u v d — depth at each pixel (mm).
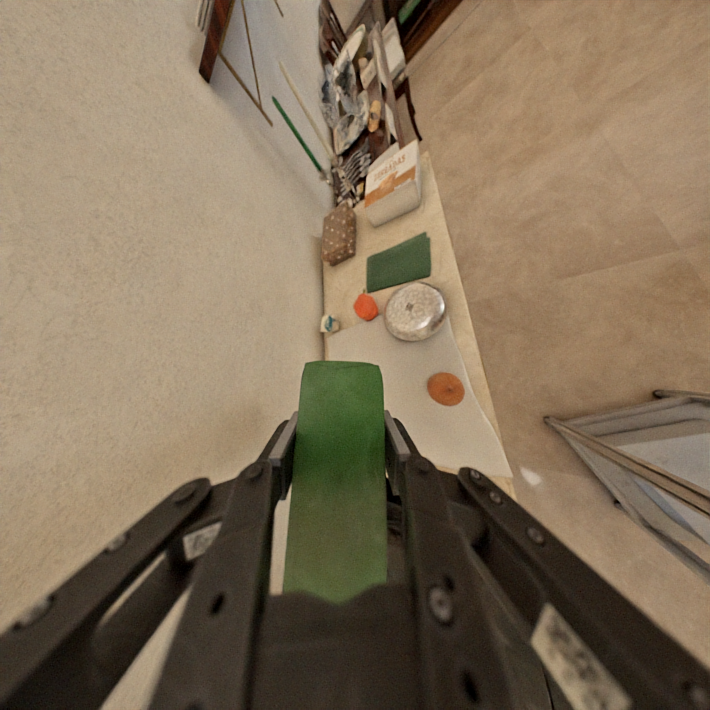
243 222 434
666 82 764
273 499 57
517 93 1123
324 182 873
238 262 403
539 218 951
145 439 240
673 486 338
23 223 193
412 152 415
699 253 650
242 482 52
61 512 183
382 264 506
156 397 256
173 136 335
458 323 362
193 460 278
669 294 673
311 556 67
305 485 72
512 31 1209
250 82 544
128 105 287
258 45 611
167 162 319
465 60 1399
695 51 731
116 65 283
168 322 282
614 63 873
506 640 288
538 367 858
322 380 82
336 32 1341
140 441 236
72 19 251
